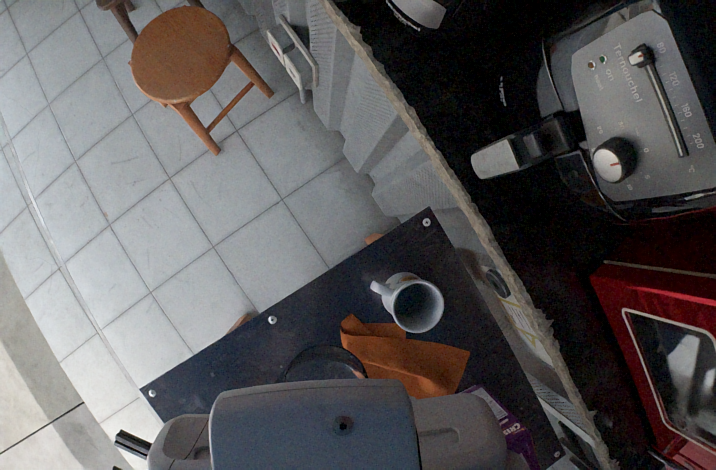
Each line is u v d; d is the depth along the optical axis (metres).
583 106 0.320
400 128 0.771
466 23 0.407
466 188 0.517
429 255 0.754
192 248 1.438
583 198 0.389
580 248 0.535
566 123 0.370
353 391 0.115
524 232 0.526
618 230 0.542
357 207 1.492
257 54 1.442
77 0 1.353
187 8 0.982
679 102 0.229
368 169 1.363
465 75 0.513
